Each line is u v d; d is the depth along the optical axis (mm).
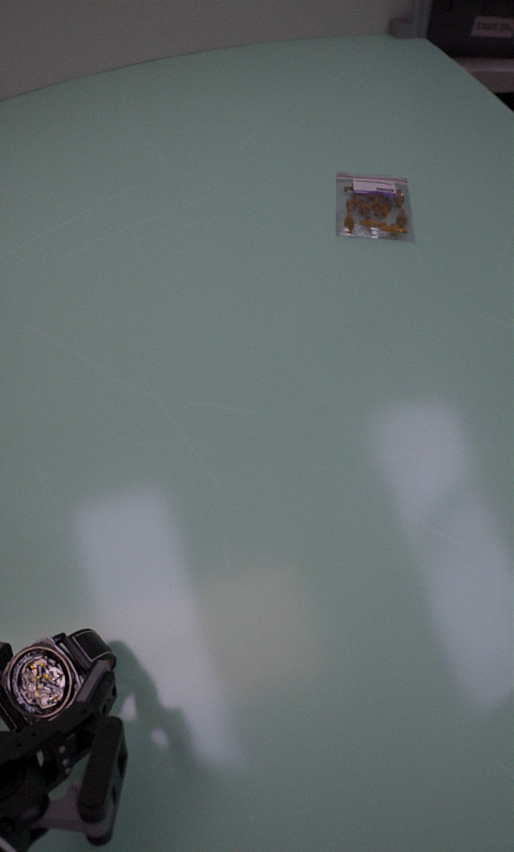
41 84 671
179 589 342
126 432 396
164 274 471
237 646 324
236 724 301
